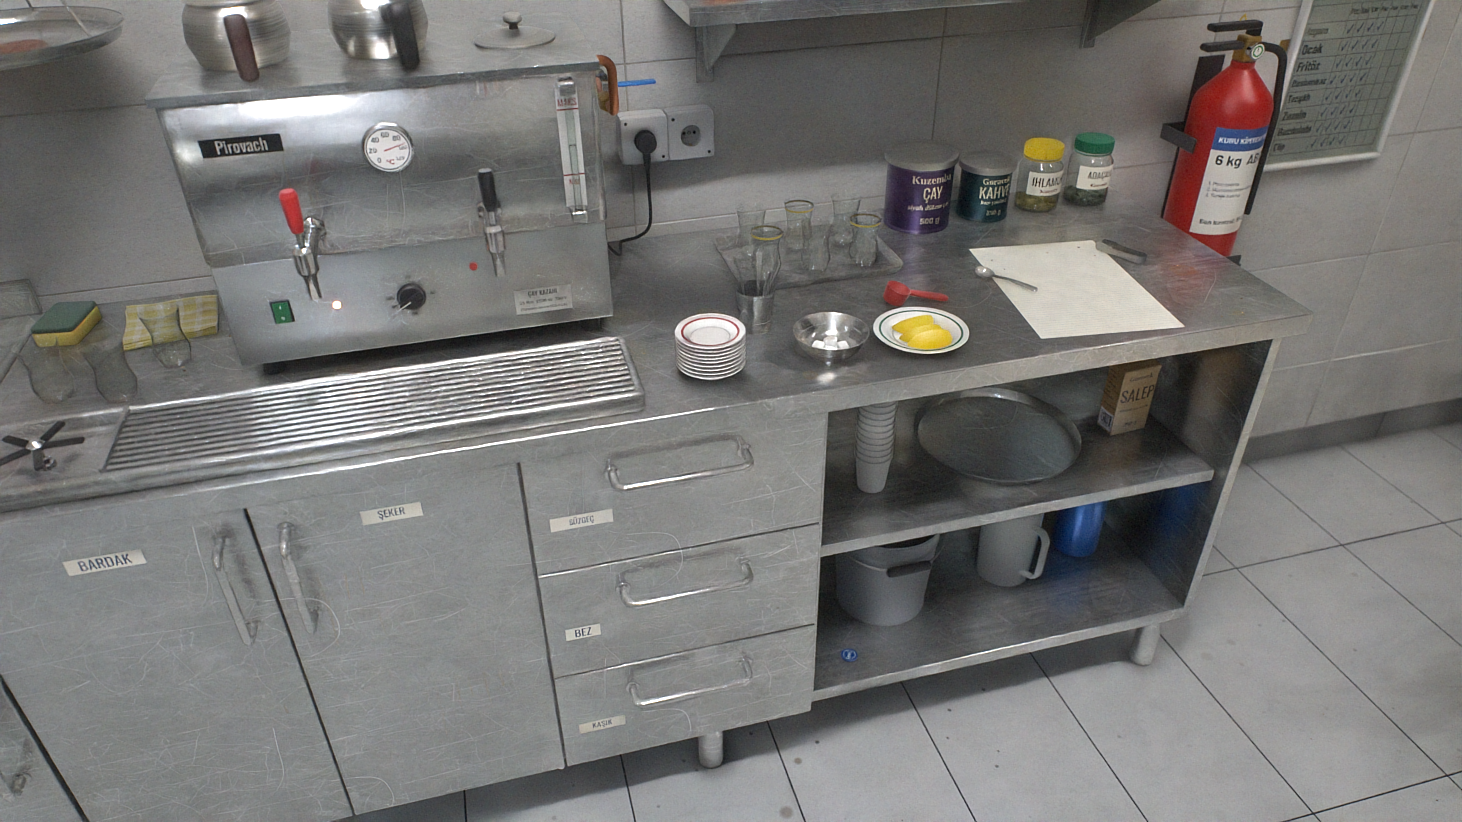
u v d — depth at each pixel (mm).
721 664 1738
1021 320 1614
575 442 1383
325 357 1548
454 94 1336
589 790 1914
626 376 1429
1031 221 1943
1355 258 2440
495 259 1345
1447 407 2839
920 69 1886
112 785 1526
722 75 1793
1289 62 2068
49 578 1310
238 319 1429
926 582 2004
